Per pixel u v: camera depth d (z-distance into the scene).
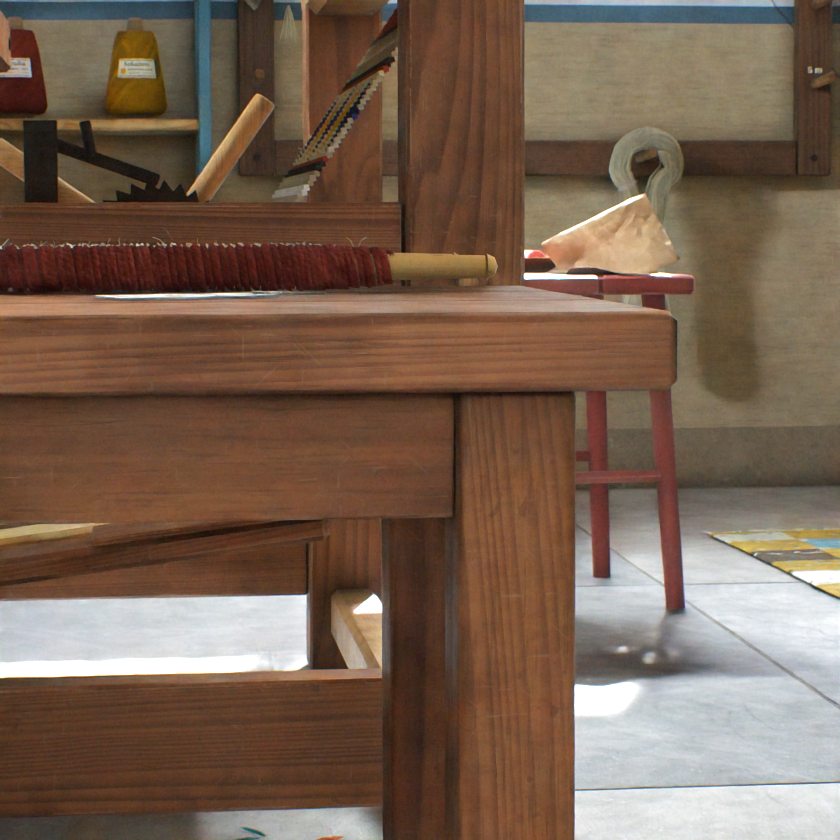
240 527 2.323
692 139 4.953
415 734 1.324
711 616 3.394
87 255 1.263
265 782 1.892
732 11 4.944
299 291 1.206
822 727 2.649
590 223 3.467
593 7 4.910
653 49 4.931
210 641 3.197
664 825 2.222
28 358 0.972
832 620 3.356
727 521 4.449
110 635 3.245
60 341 0.973
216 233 1.855
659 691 2.852
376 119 2.938
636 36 4.925
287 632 3.265
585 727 2.652
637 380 1.002
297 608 3.466
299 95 4.855
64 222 1.841
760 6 4.950
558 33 4.905
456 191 1.866
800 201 4.990
